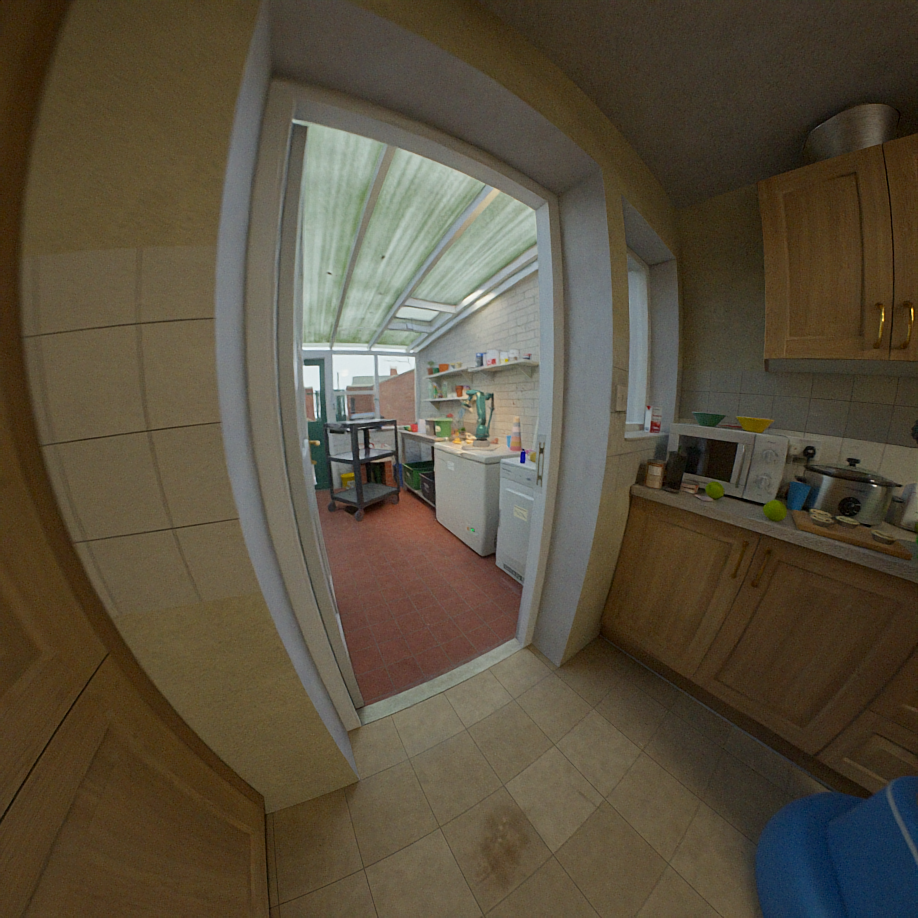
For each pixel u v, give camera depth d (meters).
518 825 0.475
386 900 0.293
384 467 3.874
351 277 1.876
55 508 0.183
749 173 0.534
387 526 2.660
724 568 0.672
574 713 0.830
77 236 0.138
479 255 1.732
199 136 0.172
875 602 0.290
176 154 0.167
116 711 0.187
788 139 0.339
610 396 0.762
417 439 3.102
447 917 0.265
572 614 0.988
